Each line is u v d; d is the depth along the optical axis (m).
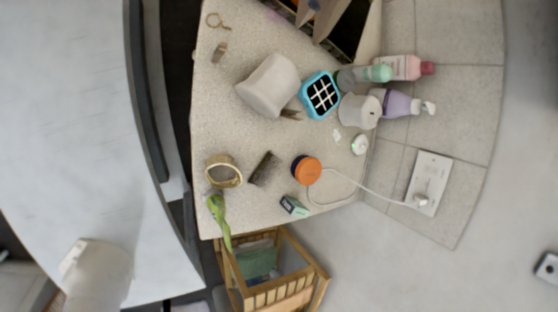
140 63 0.617
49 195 0.202
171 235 0.358
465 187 0.262
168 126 0.833
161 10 0.765
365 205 0.513
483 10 0.193
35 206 0.183
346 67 0.379
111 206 0.280
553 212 0.109
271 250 0.804
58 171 0.211
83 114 0.227
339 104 0.384
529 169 0.157
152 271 0.344
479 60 0.226
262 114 0.283
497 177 0.210
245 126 0.300
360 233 0.521
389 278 0.401
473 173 0.250
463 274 0.232
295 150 0.359
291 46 0.306
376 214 0.475
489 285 0.177
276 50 0.295
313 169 0.346
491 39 0.195
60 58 0.180
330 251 0.639
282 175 0.358
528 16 0.125
